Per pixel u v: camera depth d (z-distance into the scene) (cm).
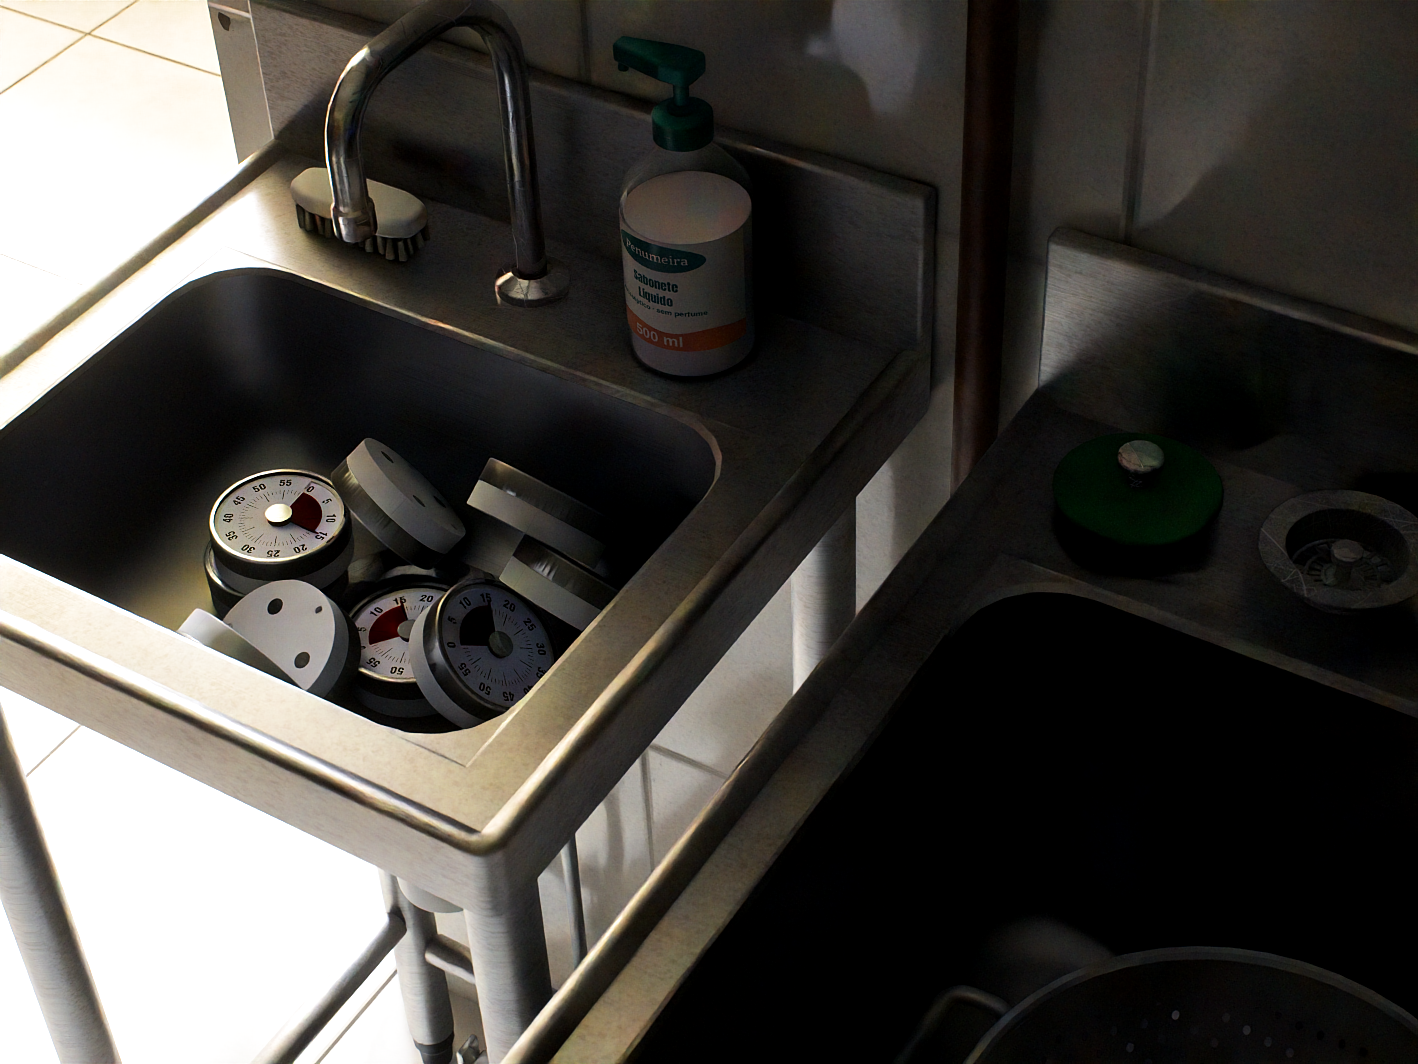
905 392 132.6
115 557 141.8
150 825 227.1
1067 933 133.5
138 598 141.3
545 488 131.5
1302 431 122.4
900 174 128.9
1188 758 122.3
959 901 130.7
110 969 214.6
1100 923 132.3
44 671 119.5
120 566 142.1
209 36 334.4
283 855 223.8
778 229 133.4
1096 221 123.8
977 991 117.2
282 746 113.1
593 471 136.8
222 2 149.6
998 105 118.6
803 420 130.3
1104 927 132.3
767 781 111.1
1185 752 122.1
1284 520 119.7
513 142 132.8
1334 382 119.5
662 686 117.5
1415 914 119.9
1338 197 115.3
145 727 117.3
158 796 229.8
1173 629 118.5
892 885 120.9
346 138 118.8
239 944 216.2
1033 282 128.5
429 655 128.8
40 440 134.8
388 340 140.3
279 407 147.8
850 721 113.7
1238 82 114.4
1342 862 120.6
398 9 141.7
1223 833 123.9
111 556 141.6
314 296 141.8
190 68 328.3
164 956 215.5
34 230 301.0
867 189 128.2
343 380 144.2
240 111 155.0
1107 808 127.4
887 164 129.0
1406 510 119.8
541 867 112.4
